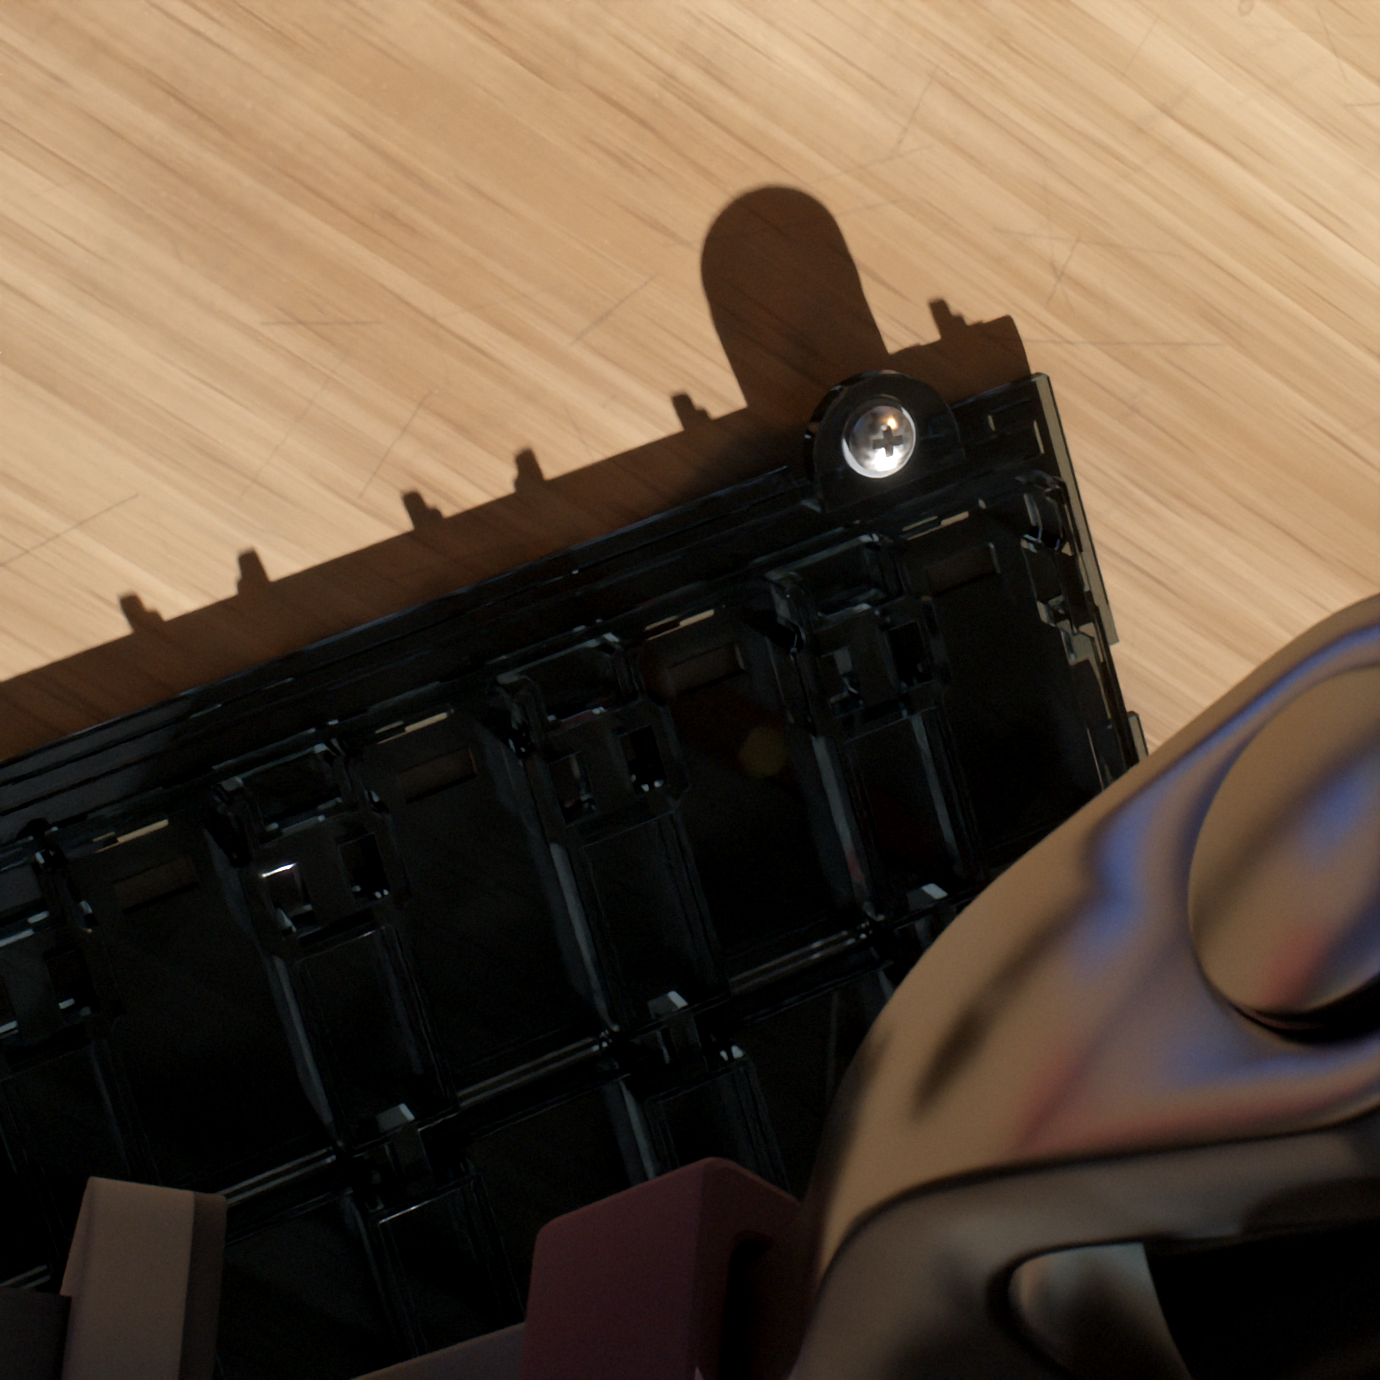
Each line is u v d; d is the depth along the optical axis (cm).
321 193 35.5
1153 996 13.0
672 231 36.8
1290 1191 12.5
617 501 36.8
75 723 35.2
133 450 35.1
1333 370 39.4
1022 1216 13.4
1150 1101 12.7
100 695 35.2
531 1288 16.5
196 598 35.5
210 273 35.2
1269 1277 13.4
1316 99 39.0
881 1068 14.2
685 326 36.9
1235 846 13.0
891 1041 14.2
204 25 35.0
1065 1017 13.3
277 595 35.7
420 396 36.0
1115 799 13.8
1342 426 39.5
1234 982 12.6
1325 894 12.5
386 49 35.6
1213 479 39.0
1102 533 38.6
